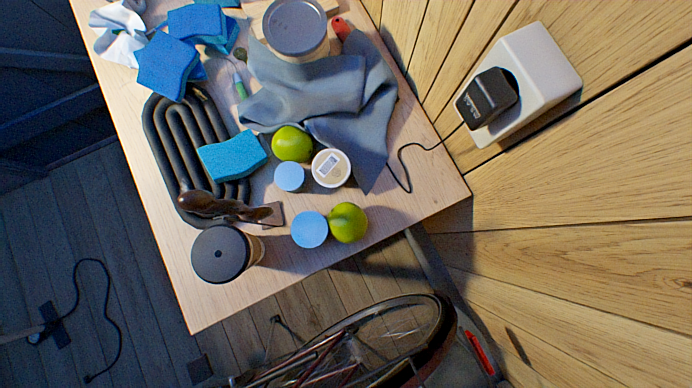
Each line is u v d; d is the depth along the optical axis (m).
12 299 1.296
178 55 0.451
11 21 0.808
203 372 1.008
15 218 1.360
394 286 1.275
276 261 0.465
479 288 0.675
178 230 0.477
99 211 1.358
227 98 0.516
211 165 0.440
